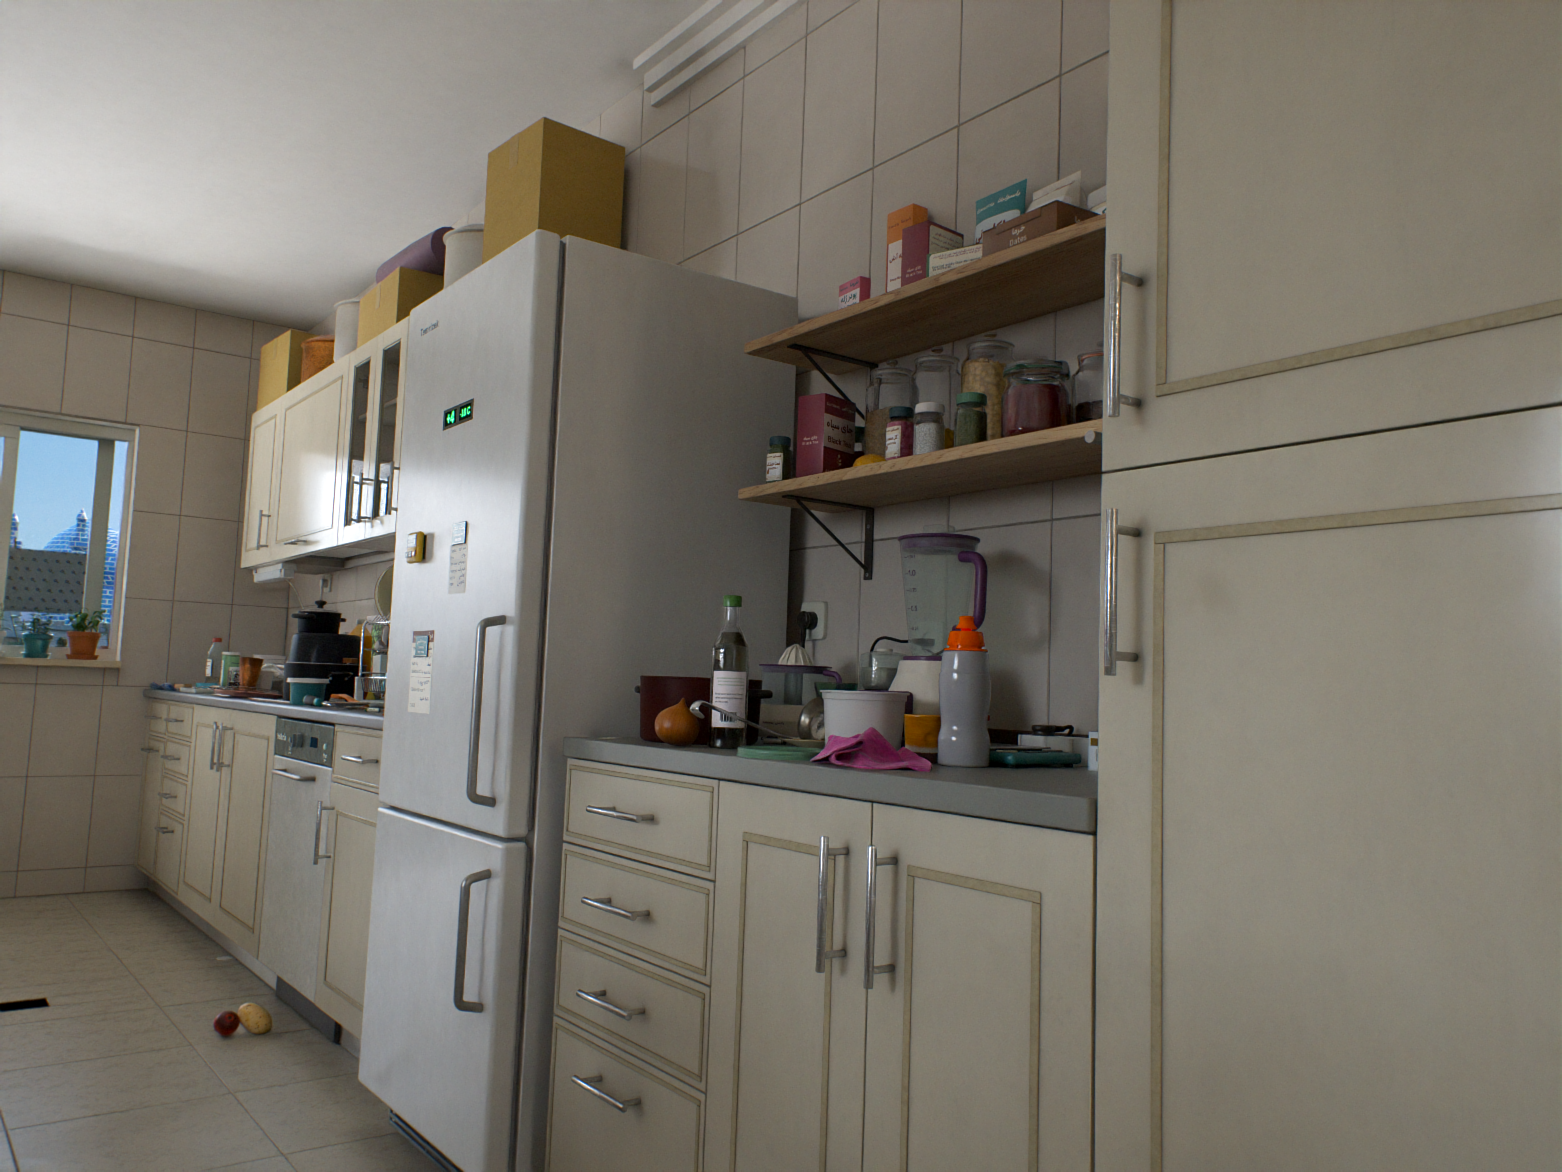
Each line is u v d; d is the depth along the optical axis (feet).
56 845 17.697
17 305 17.756
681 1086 6.042
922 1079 4.716
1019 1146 4.310
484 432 8.036
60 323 18.066
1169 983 3.878
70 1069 10.092
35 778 17.586
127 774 18.266
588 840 7.005
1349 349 3.565
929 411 6.803
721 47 10.182
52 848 17.667
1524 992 3.072
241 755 13.688
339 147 13.092
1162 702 3.977
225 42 11.028
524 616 7.437
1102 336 6.772
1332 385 3.605
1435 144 3.427
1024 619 7.056
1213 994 3.752
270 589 19.580
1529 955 3.070
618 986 6.611
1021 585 7.097
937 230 7.392
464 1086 7.418
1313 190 3.709
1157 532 4.045
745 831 5.787
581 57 11.008
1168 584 4.001
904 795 4.879
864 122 8.653
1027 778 5.059
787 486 7.640
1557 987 3.016
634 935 6.522
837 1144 5.080
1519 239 3.228
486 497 7.920
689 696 6.894
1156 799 3.962
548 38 10.710
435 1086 7.769
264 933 12.327
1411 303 3.440
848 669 8.292
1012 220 6.350
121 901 17.295
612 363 7.889
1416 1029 3.270
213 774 14.674
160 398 18.785
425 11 10.366
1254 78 3.907
